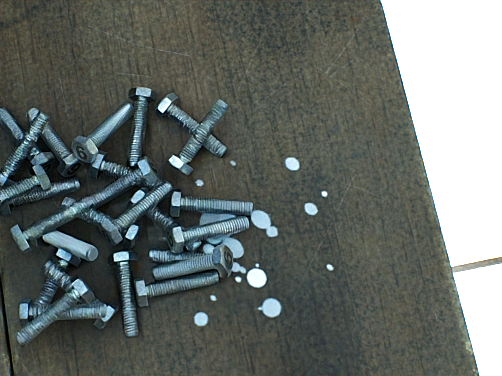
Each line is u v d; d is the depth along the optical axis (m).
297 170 0.457
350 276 0.443
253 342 0.436
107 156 0.460
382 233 0.449
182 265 0.434
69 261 0.436
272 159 0.459
